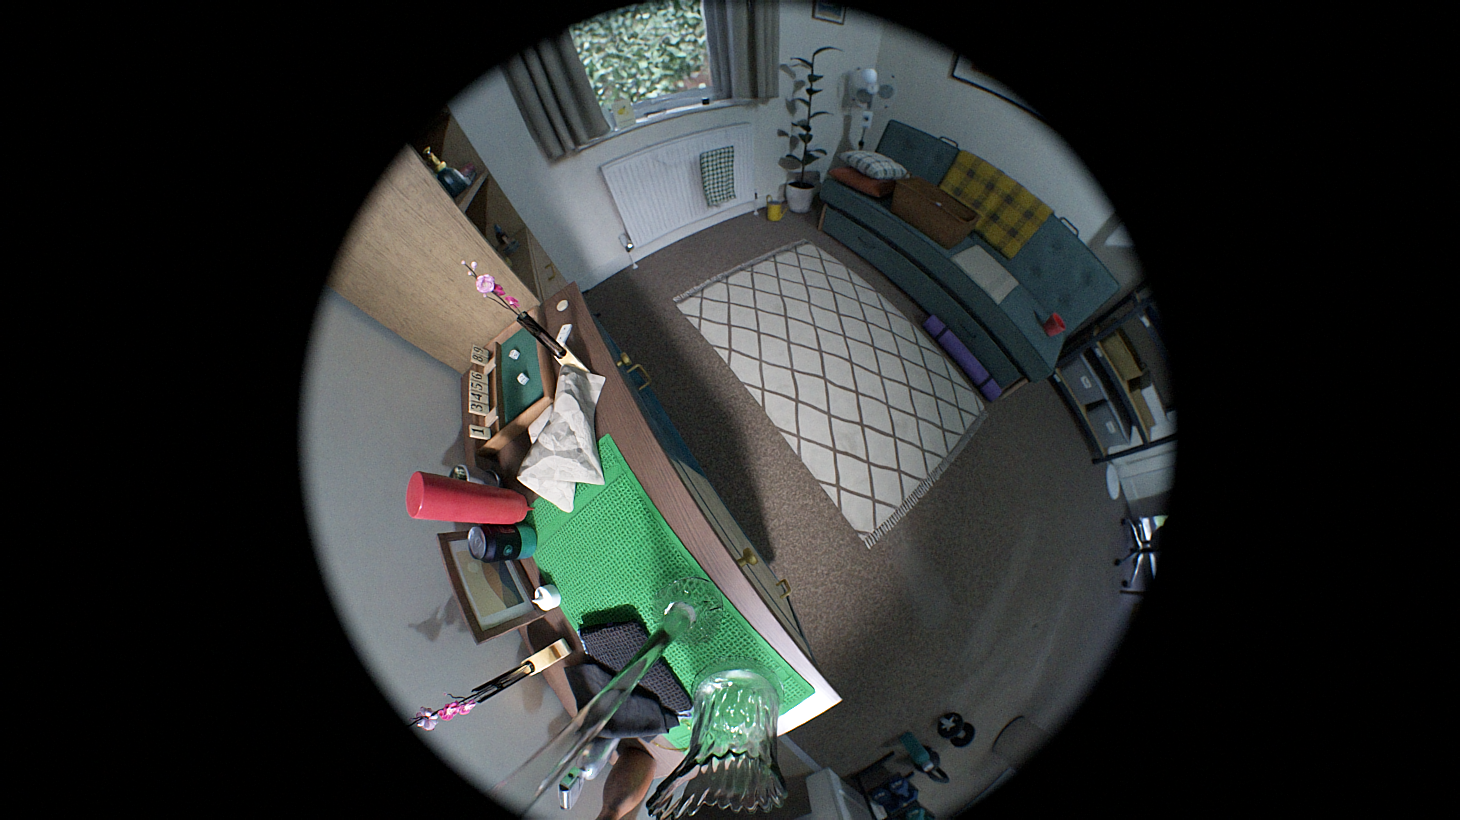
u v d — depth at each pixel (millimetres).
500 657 234
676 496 348
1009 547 883
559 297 497
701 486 662
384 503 182
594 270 1459
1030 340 777
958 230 810
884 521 999
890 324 1295
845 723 720
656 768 206
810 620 906
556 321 472
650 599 304
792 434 1142
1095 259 433
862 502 1032
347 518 111
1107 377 745
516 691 212
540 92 362
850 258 1485
